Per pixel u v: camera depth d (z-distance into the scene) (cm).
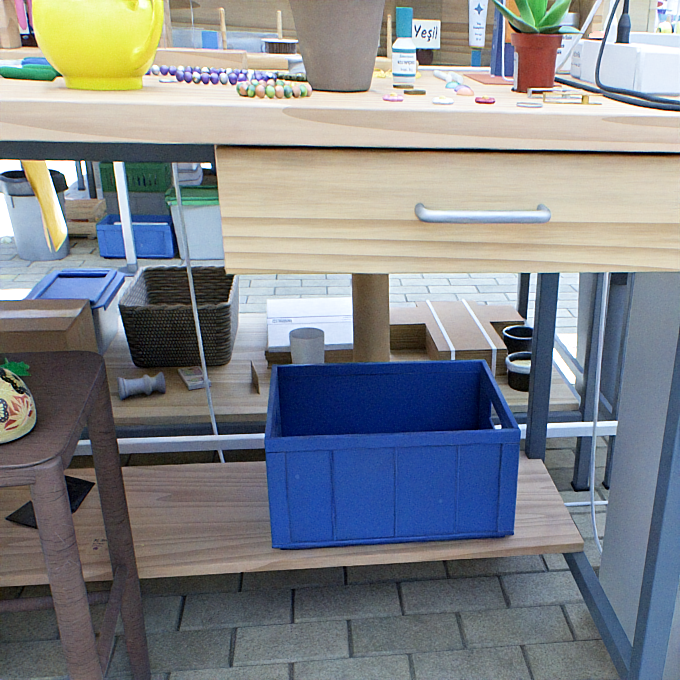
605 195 78.8
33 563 125.0
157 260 340.5
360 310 169.1
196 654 135.6
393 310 211.0
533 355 153.3
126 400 173.0
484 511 132.5
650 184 79.0
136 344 185.4
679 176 79.1
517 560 162.6
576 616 148.0
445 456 127.3
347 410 151.7
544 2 87.2
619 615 137.6
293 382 147.8
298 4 78.9
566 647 140.5
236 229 74.8
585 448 182.7
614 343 205.8
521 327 200.9
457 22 131.0
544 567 161.8
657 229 81.0
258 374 187.9
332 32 79.0
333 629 142.4
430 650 139.3
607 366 209.1
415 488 128.8
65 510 85.9
